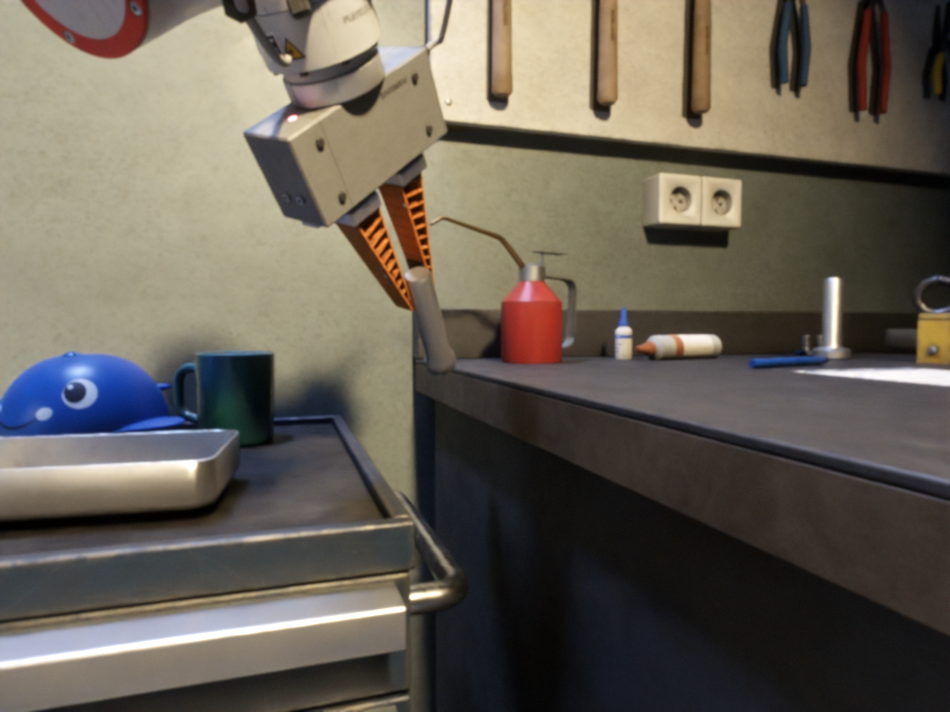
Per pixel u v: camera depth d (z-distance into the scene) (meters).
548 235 0.917
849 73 1.032
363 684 0.352
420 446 0.873
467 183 0.874
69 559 0.303
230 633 0.297
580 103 0.883
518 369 0.628
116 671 0.281
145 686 0.286
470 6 0.826
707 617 0.300
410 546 0.356
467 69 0.829
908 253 1.144
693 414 0.301
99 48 0.273
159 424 0.527
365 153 0.420
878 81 1.053
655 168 0.968
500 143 0.887
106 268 0.741
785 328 1.013
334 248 0.822
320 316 0.821
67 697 0.276
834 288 0.826
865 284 1.115
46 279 0.722
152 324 0.759
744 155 1.019
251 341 0.796
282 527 0.372
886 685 0.211
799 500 0.221
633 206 0.959
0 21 0.696
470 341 0.846
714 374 0.558
